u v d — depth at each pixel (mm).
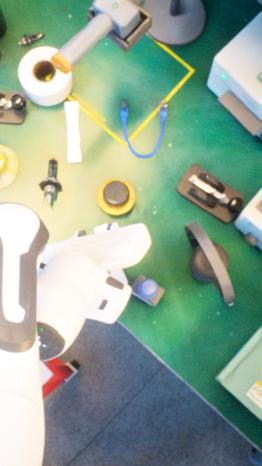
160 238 1483
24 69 1517
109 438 2184
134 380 2208
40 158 1543
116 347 2233
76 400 2218
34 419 940
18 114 1555
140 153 1519
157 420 2176
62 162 1536
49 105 1558
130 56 1560
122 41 1289
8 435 901
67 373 1882
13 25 1604
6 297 1030
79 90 1559
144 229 1288
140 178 1510
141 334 1453
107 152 1528
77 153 1528
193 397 2176
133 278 1475
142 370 2211
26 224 1125
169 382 2194
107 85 1554
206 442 2145
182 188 1486
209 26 1551
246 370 1340
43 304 1130
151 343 1447
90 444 2188
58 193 1525
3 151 1532
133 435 2177
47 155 1542
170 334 1446
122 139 1529
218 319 1439
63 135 1546
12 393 952
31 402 958
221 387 1413
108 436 2186
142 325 1456
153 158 1514
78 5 1595
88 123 1544
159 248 1480
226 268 1386
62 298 1145
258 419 1392
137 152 1521
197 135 1512
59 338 1113
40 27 1595
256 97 1355
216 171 1493
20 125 1561
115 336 2240
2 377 968
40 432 939
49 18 1597
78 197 1518
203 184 1462
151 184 1505
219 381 1343
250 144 1495
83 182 1523
